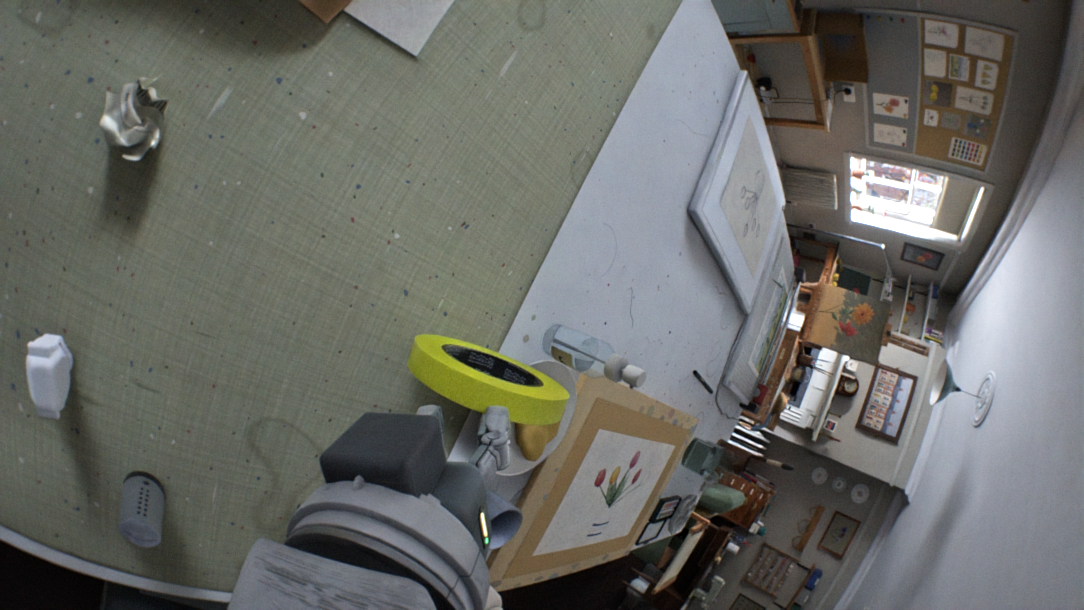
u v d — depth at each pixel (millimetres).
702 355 743
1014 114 1003
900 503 2649
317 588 65
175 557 174
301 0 159
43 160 69
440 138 271
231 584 213
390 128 242
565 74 331
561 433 457
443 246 301
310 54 183
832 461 3369
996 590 591
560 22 306
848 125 2207
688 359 697
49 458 91
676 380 685
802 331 2633
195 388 186
